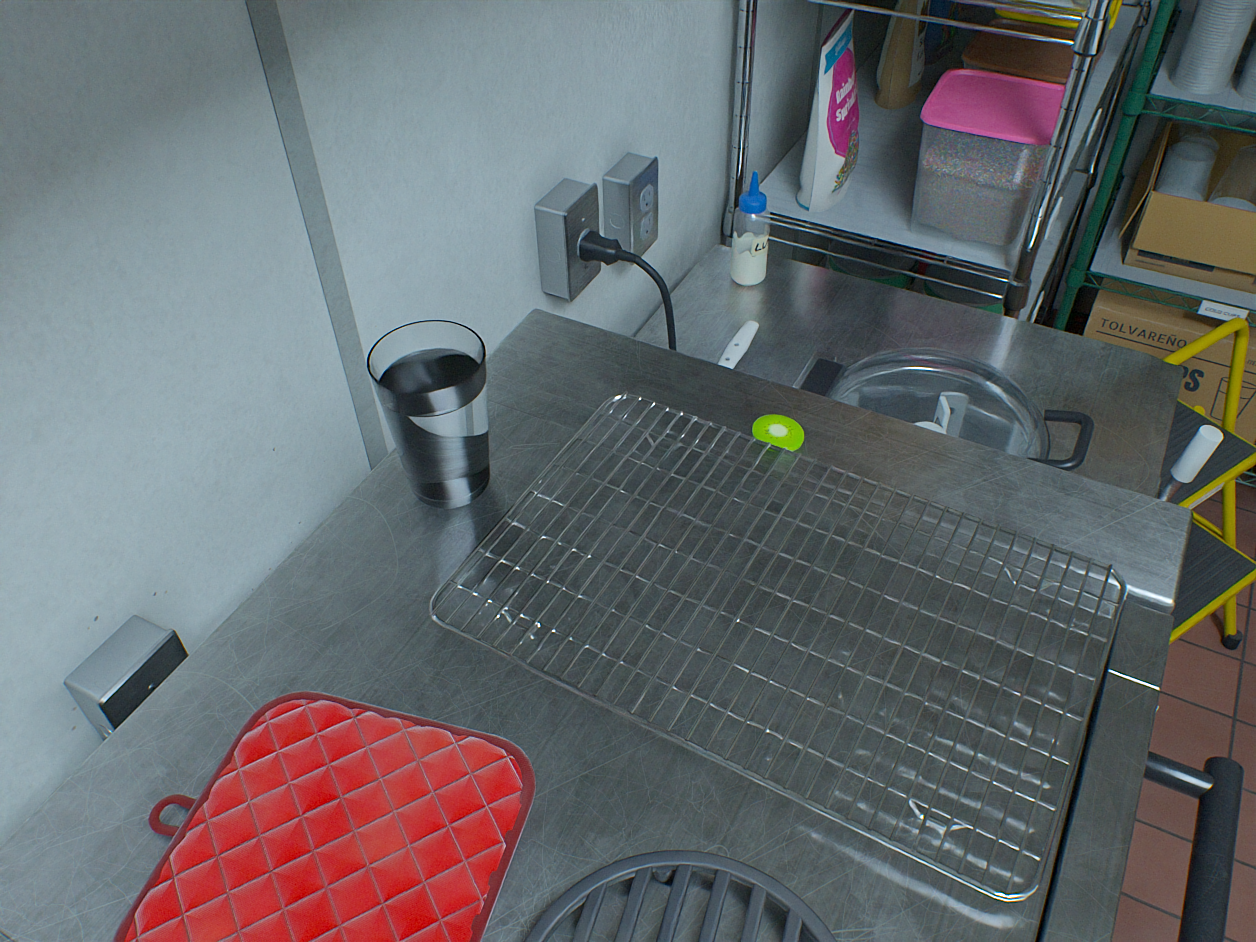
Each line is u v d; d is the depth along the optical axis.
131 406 0.724
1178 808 1.908
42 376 0.653
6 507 0.660
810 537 0.746
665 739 0.632
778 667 0.667
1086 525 0.749
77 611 0.739
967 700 0.647
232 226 0.754
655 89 1.303
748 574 0.723
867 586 0.694
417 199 0.939
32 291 0.629
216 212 0.737
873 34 2.121
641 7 1.202
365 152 0.857
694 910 0.558
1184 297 2.241
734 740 0.610
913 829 0.588
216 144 0.717
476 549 0.722
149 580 0.792
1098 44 1.232
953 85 1.520
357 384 0.945
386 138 0.875
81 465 0.702
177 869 0.567
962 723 0.616
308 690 0.661
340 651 0.683
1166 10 1.793
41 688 0.732
